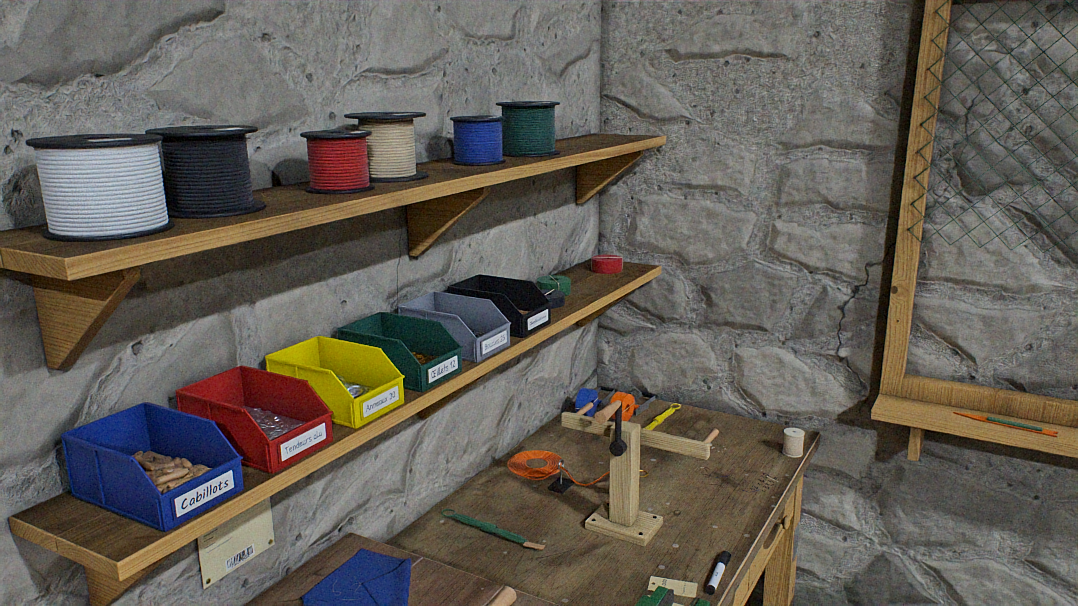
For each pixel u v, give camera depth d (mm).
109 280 973
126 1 1122
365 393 1322
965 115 1920
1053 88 1826
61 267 873
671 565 1669
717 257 2303
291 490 1506
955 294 2023
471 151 1627
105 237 952
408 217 1678
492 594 1454
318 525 1581
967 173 1896
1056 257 1901
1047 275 1918
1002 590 2143
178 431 1167
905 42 1945
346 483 1634
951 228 1992
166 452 1195
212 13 1237
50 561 1135
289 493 1503
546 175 2157
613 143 2045
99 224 953
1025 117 1816
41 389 1092
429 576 1507
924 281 2051
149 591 1276
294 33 1374
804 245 2175
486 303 1692
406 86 1633
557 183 2214
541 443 2207
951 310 2037
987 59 1873
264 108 1340
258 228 1077
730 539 1757
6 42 1003
